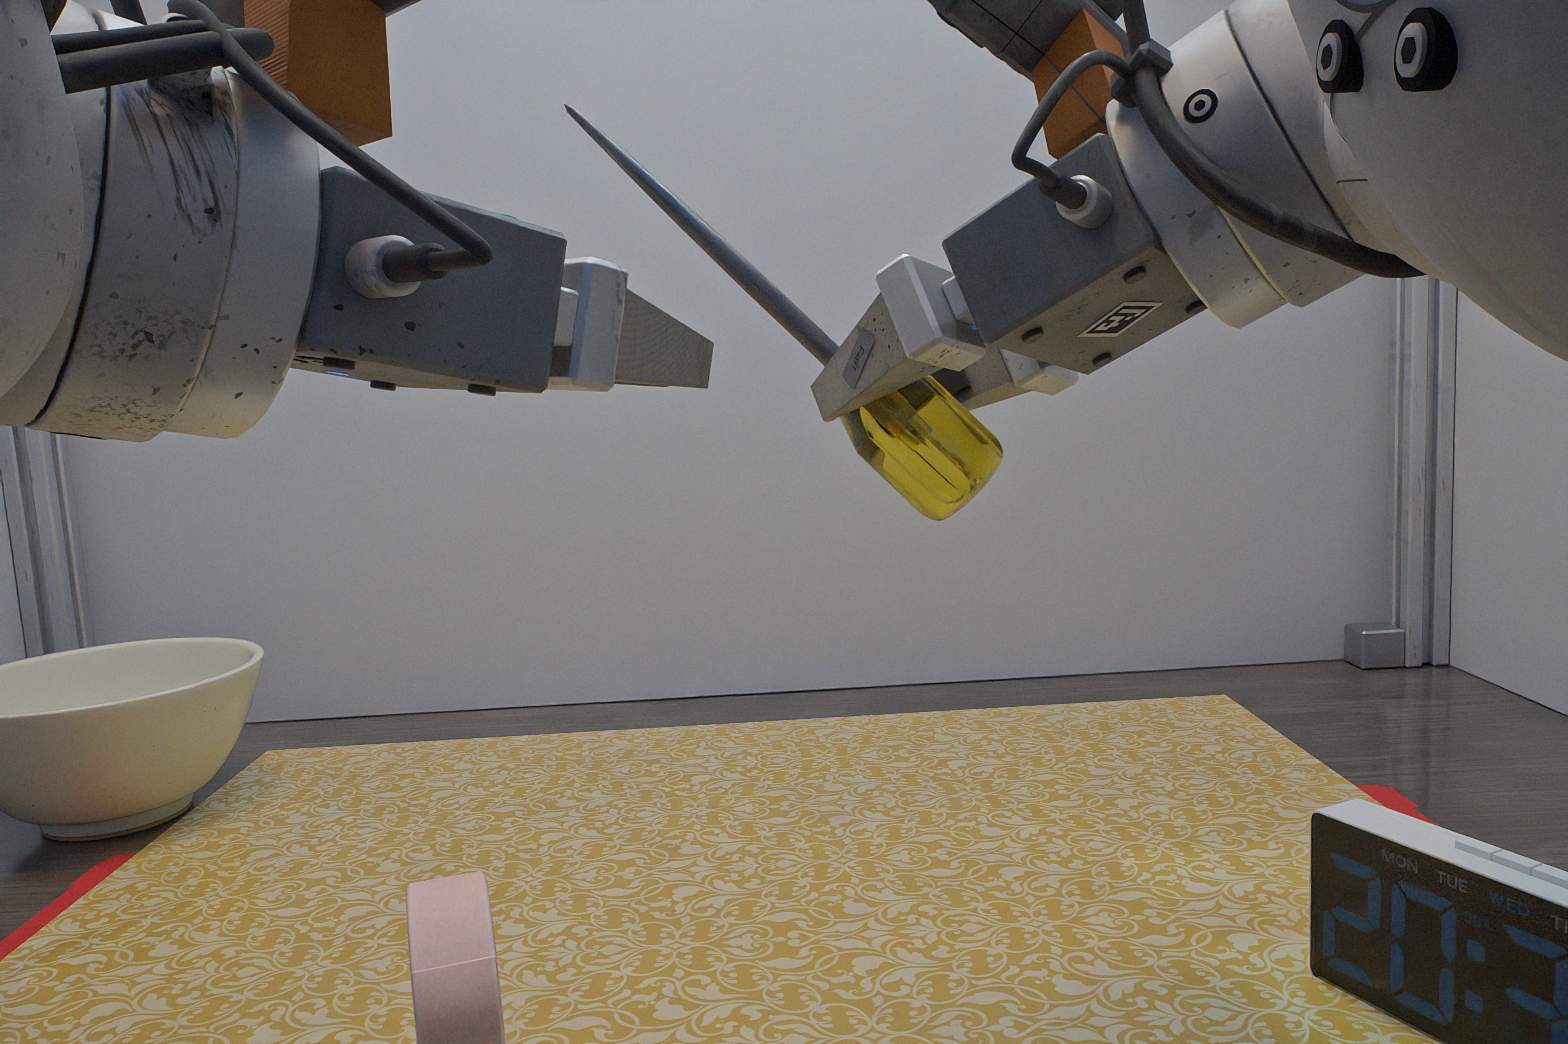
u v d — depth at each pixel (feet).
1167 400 2.670
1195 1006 1.346
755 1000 1.409
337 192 0.718
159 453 2.637
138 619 2.685
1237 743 2.216
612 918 1.641
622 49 2.546
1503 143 0.225
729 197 2.591
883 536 2.697
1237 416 2.678
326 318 0.722
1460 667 2.625
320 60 0.778
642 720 2.581
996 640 2.734
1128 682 2.670
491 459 2.655
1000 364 1.243
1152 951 1.473
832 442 2.666
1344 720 2.327
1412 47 0.230
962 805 1.984
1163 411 2.673
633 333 0.909
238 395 0.731
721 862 1.808
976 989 1.407
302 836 2.005
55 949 1.639
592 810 2.052
